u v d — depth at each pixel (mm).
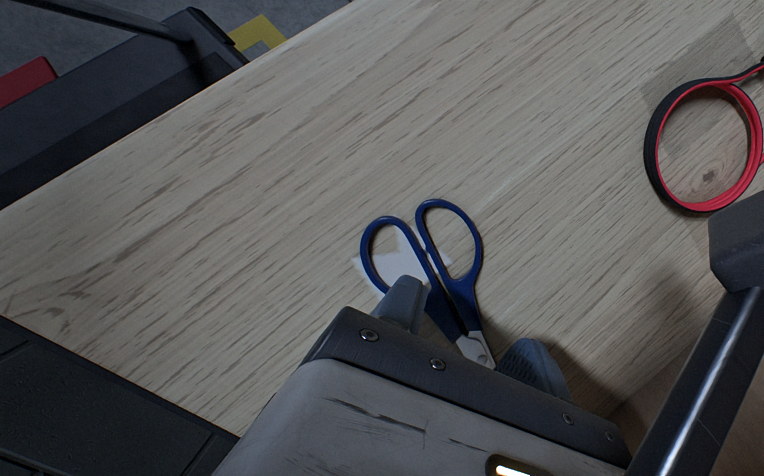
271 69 135
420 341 93
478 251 174
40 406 694
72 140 584
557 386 133
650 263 221
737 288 73
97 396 769
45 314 125
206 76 630
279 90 137
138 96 603
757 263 70
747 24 213
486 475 67
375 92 149
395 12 146
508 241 184
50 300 125
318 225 151
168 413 850
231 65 642
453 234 172
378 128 152
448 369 90
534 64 171
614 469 97
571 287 203
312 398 59
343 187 151
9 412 659
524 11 165
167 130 127
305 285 153
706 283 242
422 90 155
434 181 164
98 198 124
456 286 174
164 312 137
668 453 58
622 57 187
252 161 138
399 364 80
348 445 56
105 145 600
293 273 151
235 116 134
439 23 153
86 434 719
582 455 93
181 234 134
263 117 137
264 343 152
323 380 63
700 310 245
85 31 694
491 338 191
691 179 220
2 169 564
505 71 167
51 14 674
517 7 163
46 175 581
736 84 219
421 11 150
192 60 621
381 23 145
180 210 133
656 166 194
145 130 126
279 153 141
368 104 149
